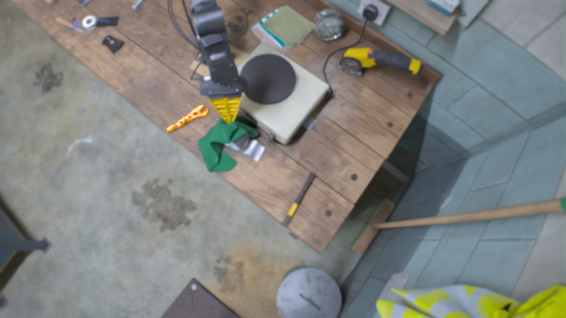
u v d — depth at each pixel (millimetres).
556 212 537
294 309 1223
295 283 1258
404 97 961
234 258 1684
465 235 819
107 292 1630
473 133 1050
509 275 557
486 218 688
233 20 1042
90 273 1657
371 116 944
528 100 773
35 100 1957
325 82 975
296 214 865
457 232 871
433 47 874
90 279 1648
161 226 1732
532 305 296
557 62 626
